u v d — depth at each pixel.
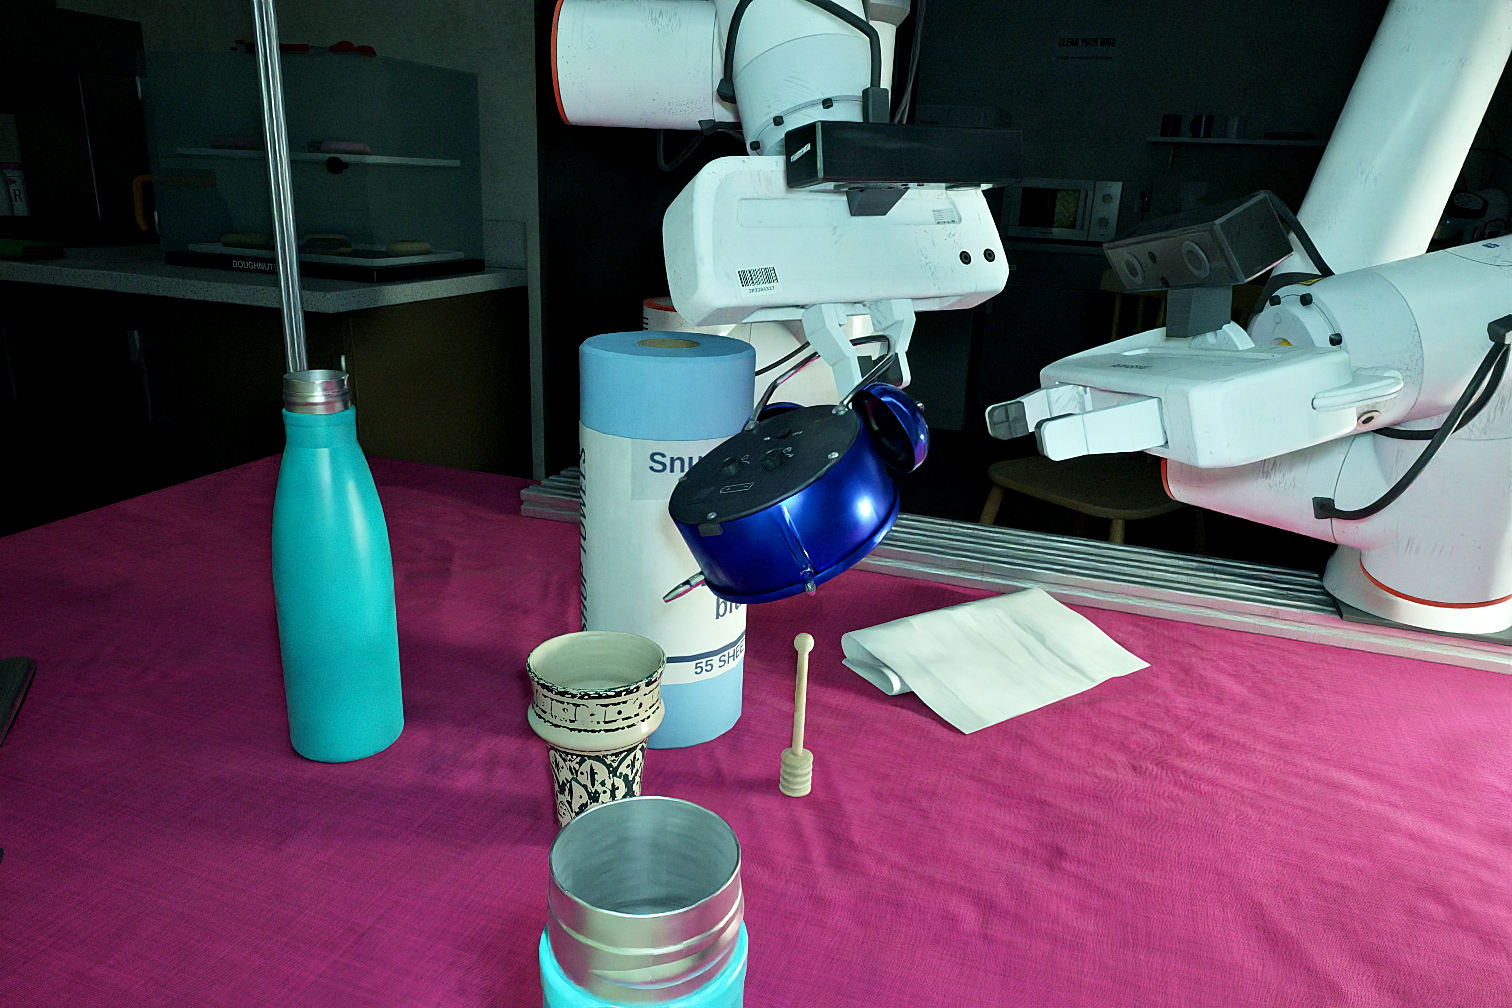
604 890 0.217
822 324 0.529
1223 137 4.548
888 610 0.943
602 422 0.638
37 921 0.517
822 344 0.539
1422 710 0.800
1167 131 4.441
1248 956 0.531
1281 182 4.520
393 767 0.663
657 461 0.632
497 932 0.524
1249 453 0.407
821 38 0.524
